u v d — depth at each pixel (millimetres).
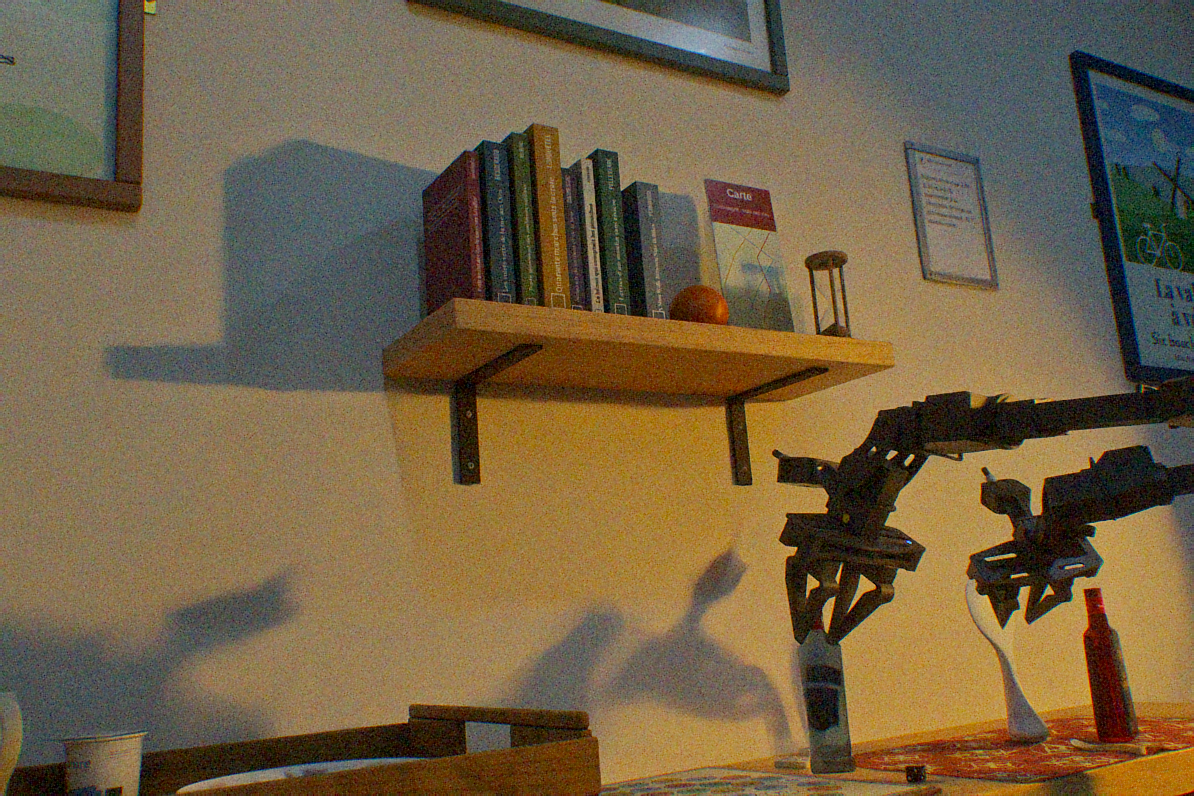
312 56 1253
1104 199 2024
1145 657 1825
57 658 988
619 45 1475
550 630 1255
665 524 1371
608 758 1258
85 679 996
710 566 1394
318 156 1230
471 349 1125
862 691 1482
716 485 1427
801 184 1634
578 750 800
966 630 1614
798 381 1378
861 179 1708
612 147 1457
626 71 1499
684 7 1568
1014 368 1807
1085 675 1734
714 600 1385
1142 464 1159
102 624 1013
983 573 1242
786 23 1694
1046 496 1221
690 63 1538
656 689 1312
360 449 1181
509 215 1150
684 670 1339
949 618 1601
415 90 1315
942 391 1700
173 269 1118
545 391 1320
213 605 1068
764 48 1638
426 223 1227
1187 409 713
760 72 1609
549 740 855
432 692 1165
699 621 1366
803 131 1661
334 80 1261
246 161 1184
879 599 991
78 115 1089
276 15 1240
